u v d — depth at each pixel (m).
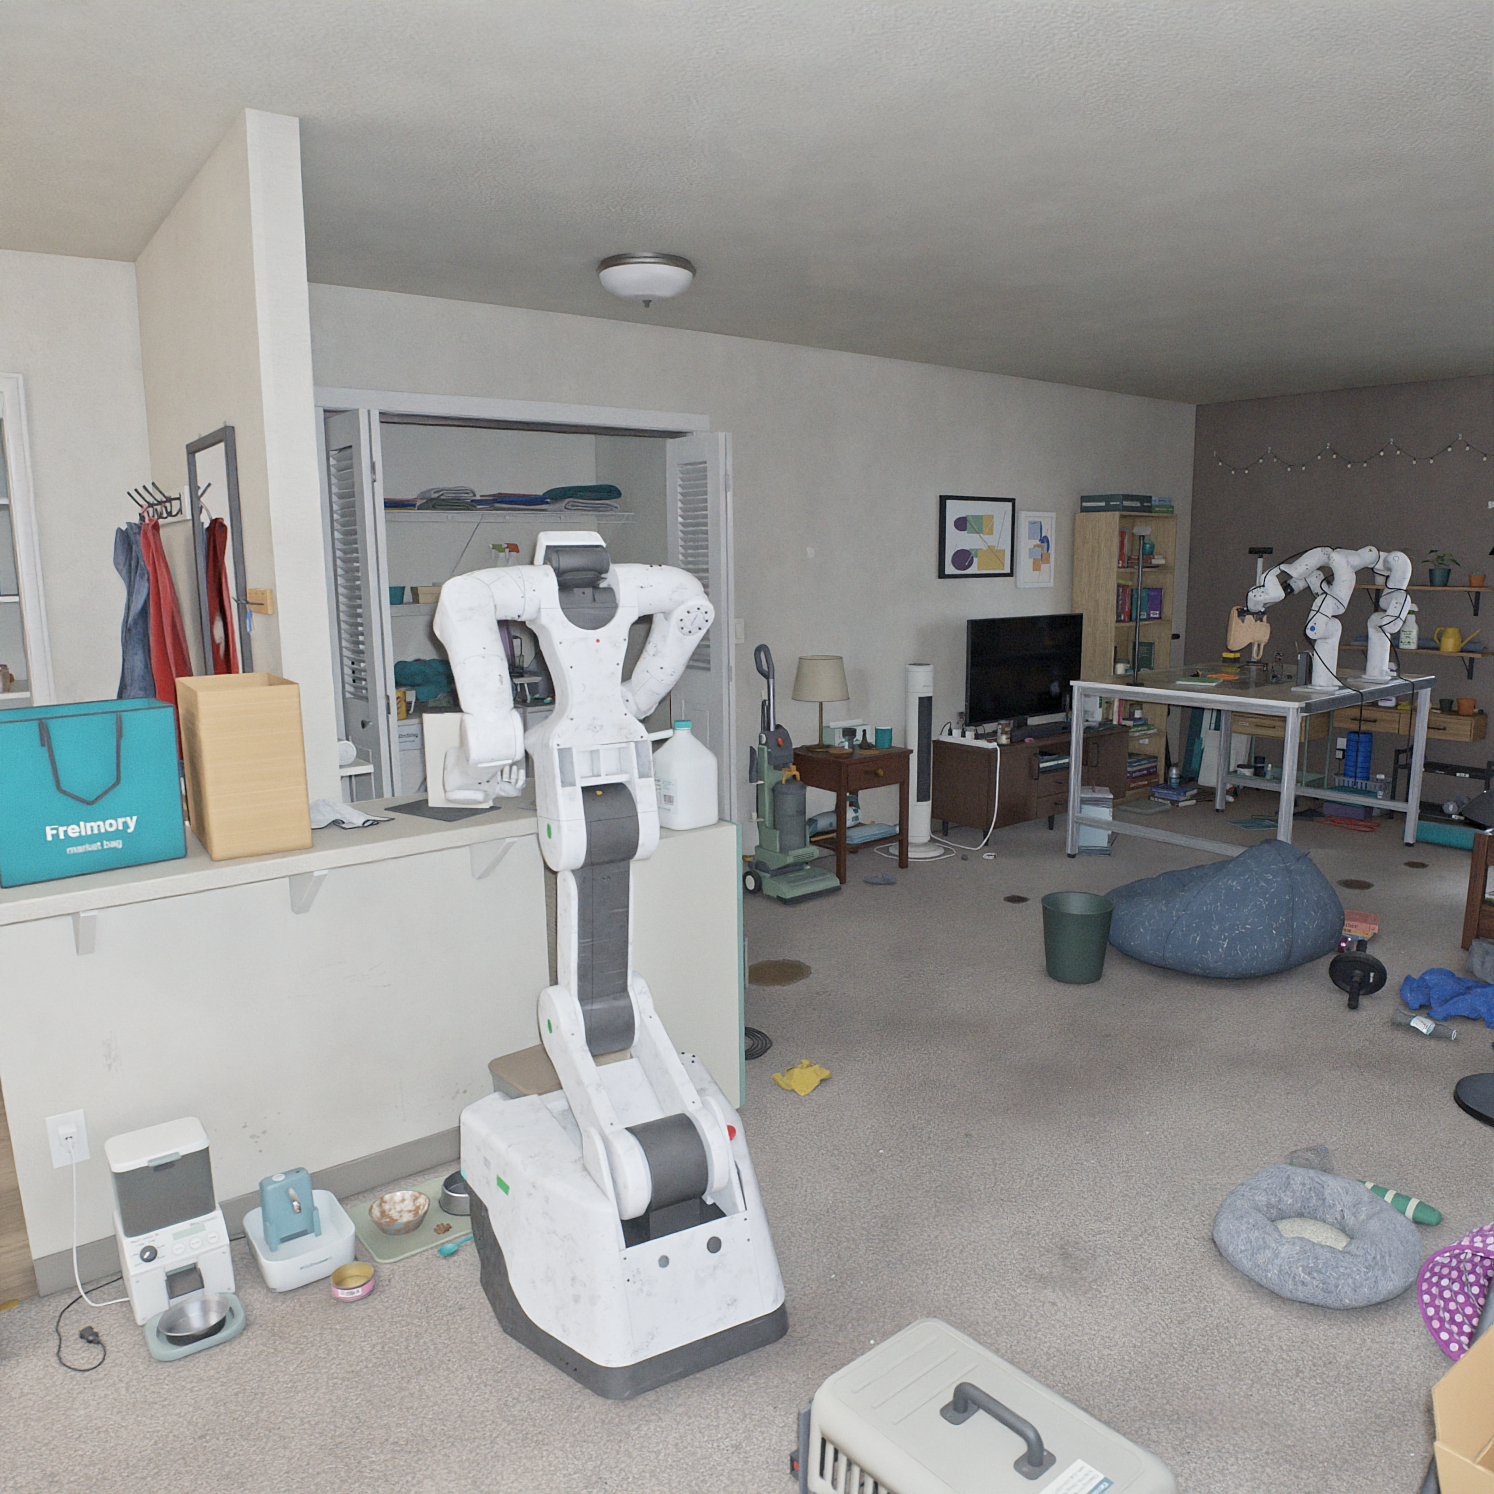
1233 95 2.227
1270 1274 2.142
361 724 3.783
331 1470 1.770
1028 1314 2.147
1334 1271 2.086
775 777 4.908
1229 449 6.873
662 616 2.213
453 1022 2.701
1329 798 5.826
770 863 4.886
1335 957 3.665
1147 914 3.819
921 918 4.558
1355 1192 2.323
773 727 4.895
